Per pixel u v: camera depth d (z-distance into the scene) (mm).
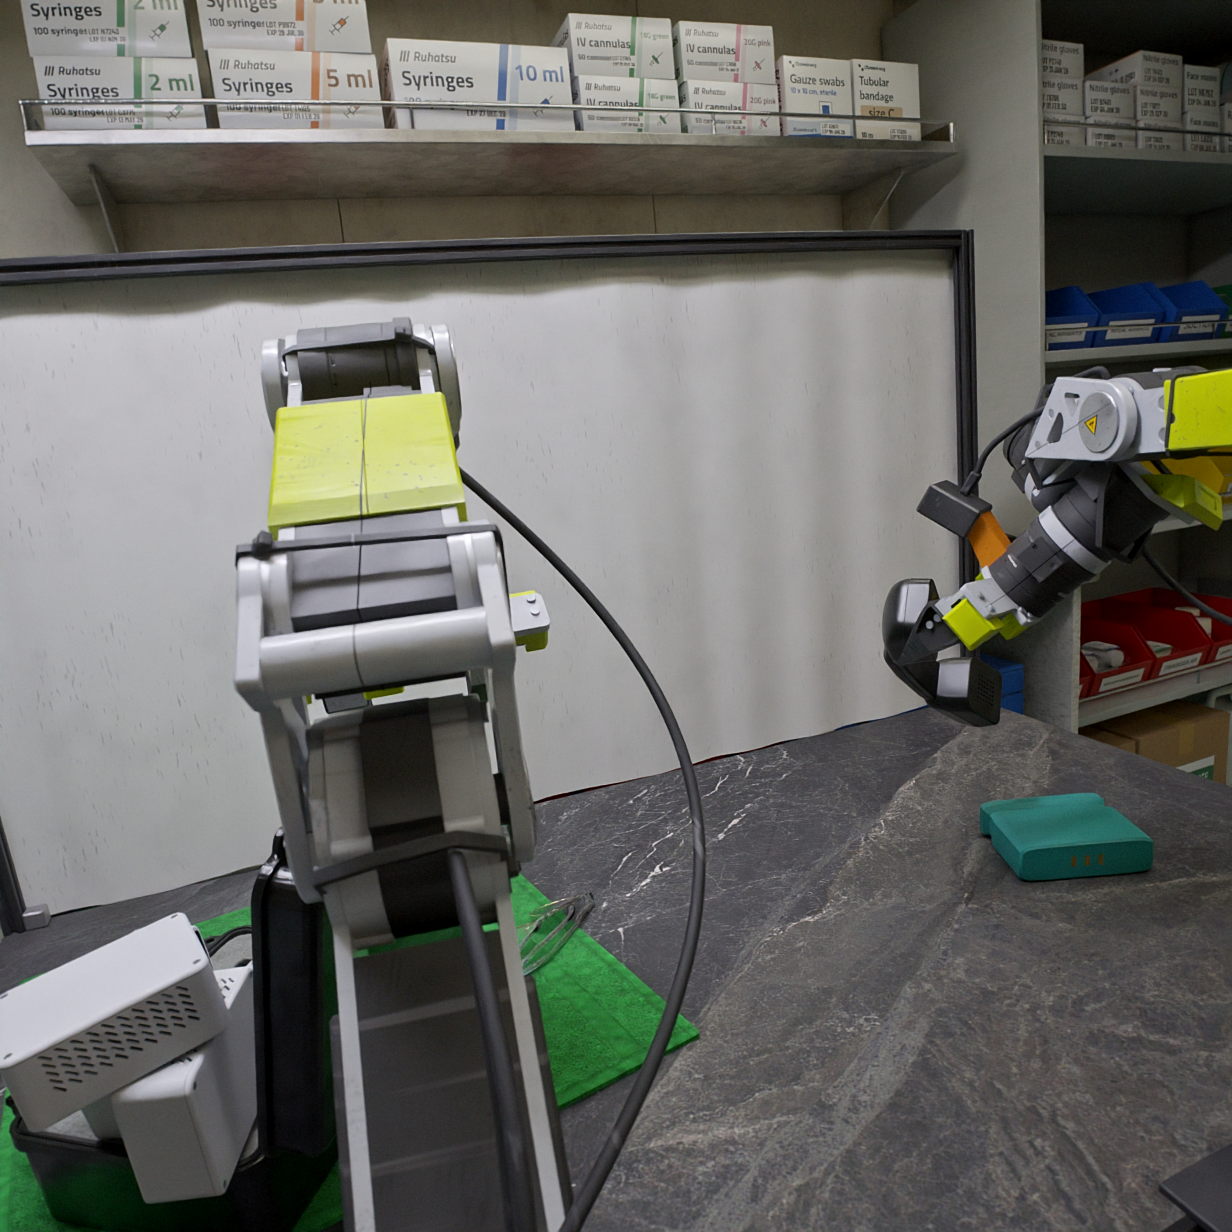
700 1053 595
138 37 1149
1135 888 730
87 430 814
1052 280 2073
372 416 333
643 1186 492
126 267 782
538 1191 236
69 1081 389
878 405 1112
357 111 1254
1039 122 1494
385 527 286
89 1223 483
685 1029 615
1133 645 1932
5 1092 611
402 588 264
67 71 1126
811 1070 568
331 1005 417
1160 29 1886
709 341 1021
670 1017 283
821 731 1165
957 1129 507
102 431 819
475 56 1287
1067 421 553
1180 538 2375
